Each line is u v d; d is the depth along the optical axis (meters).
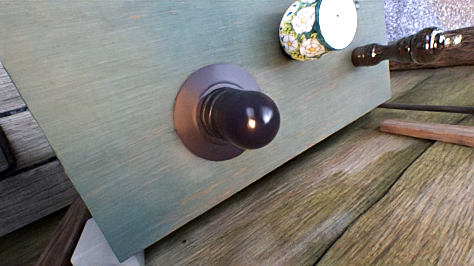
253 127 0.185
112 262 0.267
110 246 0.244
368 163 0.406
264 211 0.363
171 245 0.348
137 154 0.245
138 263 0.284
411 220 0.266
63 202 0.546
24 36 0.189
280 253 0.284
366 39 0.422
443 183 0.304
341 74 0.399
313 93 0.370
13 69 0.188
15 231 0.563
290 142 0.358
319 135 0.390
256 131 0.186
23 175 0.502
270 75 0.321
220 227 0.356
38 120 0.200
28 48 0.191
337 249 0.256
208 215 0.391
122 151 0.237
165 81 0.250
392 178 0.354
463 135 0.357
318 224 0.310
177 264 0.311
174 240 0.356
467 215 0.254
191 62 0.262
